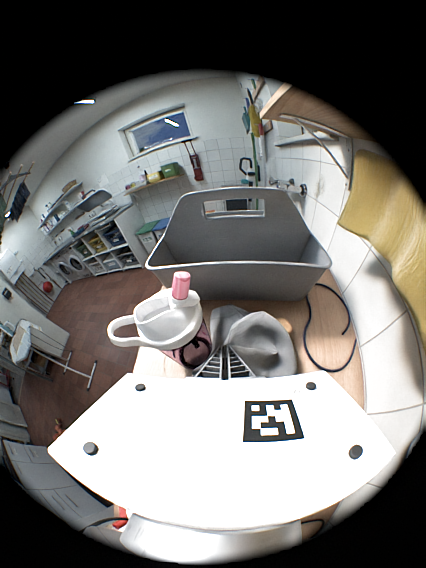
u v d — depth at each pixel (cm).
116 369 125.9
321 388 5.3
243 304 31.0
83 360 139.2
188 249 33.9
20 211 53.0
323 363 20.6
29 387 130.0
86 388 118.7
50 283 221.1
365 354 17.2
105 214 140.9
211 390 6.9
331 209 23.4
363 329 18.7
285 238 26.5
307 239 24.9
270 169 62.5
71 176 96.9
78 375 129.1
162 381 7.8
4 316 62.4
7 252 87.1
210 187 140.6
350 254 21.3
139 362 28.4
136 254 186.3
